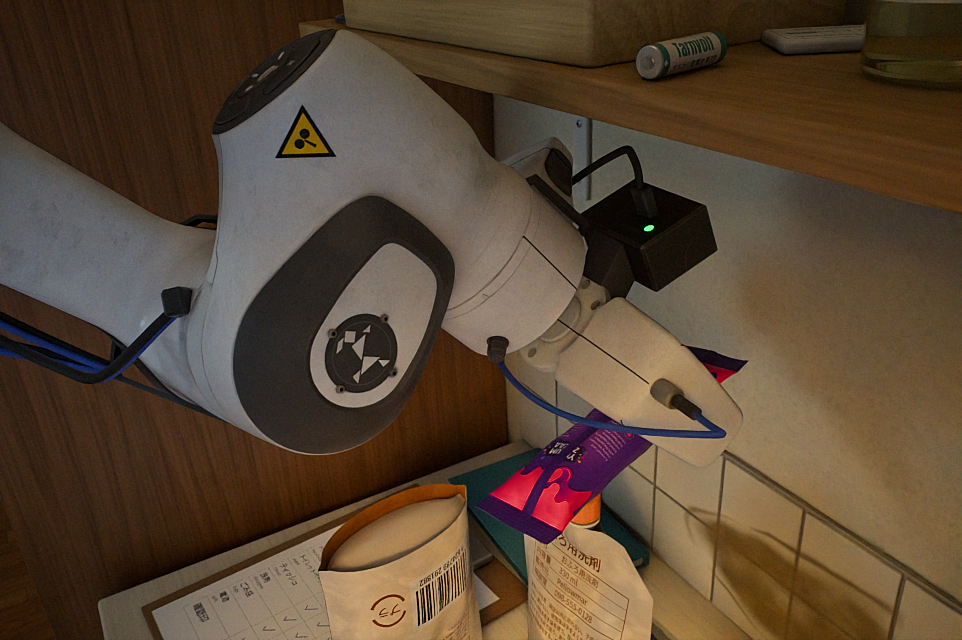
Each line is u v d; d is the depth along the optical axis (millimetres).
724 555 707
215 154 740
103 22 659
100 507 807
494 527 835
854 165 253
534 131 813
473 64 442
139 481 818
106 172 700
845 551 584
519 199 389
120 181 708
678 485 741
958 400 486
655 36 395
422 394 957
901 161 239
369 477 961
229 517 885
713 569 731
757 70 354
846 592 594
